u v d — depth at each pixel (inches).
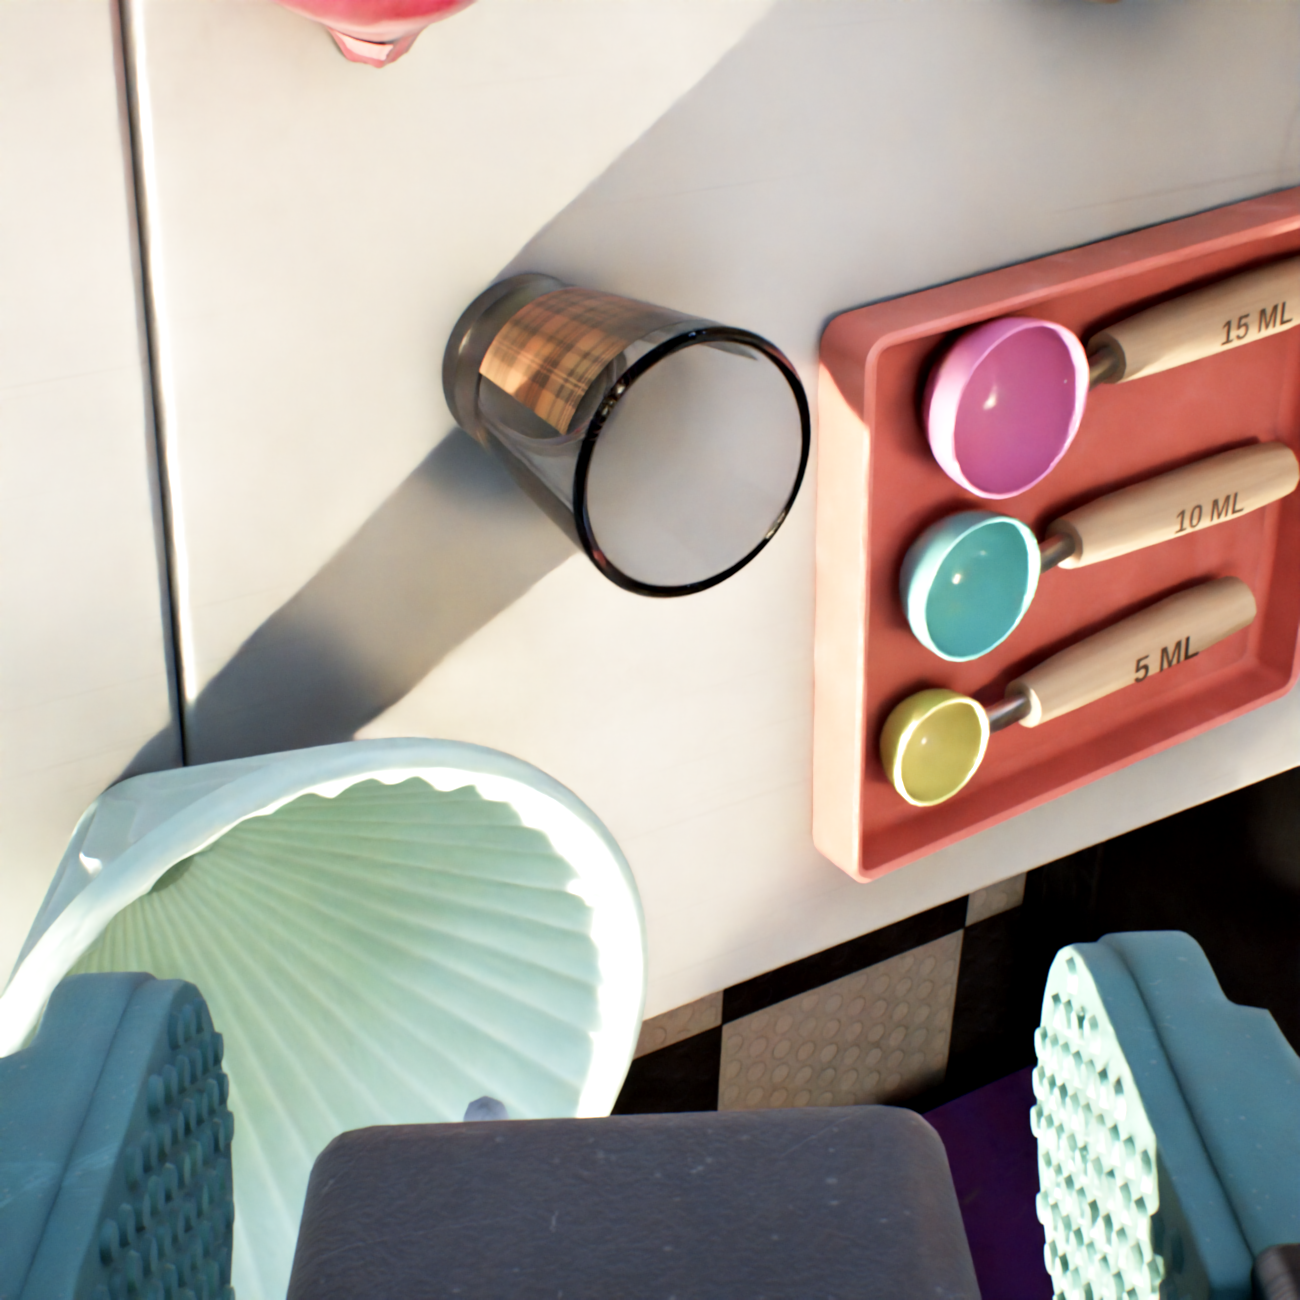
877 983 80.90
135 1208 5.98
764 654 18.06
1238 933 74.66
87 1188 5.70
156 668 14.70
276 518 14.75
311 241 14.03
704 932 19.10
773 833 19.07
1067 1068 6.85
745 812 18.75
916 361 17.43
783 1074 79.91
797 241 16.39
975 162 17.11
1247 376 19.99
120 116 12.95
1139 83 17.80
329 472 14.84
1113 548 18.90
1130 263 17.66
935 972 82.73
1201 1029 6.18
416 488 15.32
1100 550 18.80
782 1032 78.83
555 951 14.14
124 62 12.93
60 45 12.56
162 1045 6.43
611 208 15.28
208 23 13.02
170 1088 6.40
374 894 14.68
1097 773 20.32
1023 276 17.46
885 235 16.88
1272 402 20.37
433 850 14.11
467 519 15.69
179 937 15.09
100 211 13.12
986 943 83.86
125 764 14.88
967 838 20.73
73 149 12.86
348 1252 3.73
